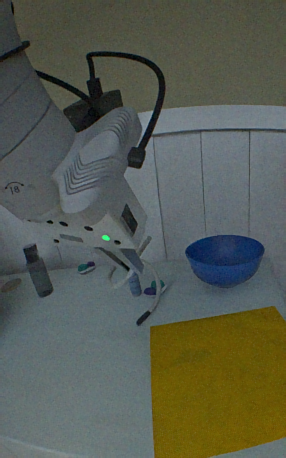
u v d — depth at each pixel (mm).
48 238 212
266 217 518
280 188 486
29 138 97
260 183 479
